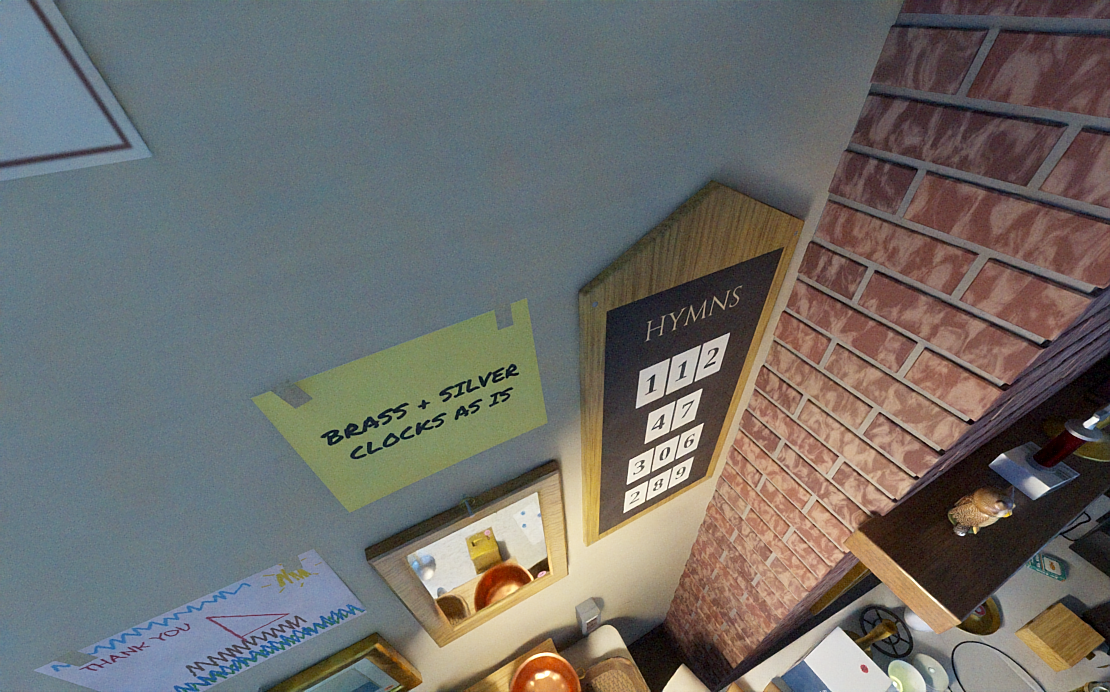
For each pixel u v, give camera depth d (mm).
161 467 386
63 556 393
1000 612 1351
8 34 212
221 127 271
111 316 302
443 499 612
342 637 708
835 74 483
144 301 306
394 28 281
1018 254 451
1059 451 686
